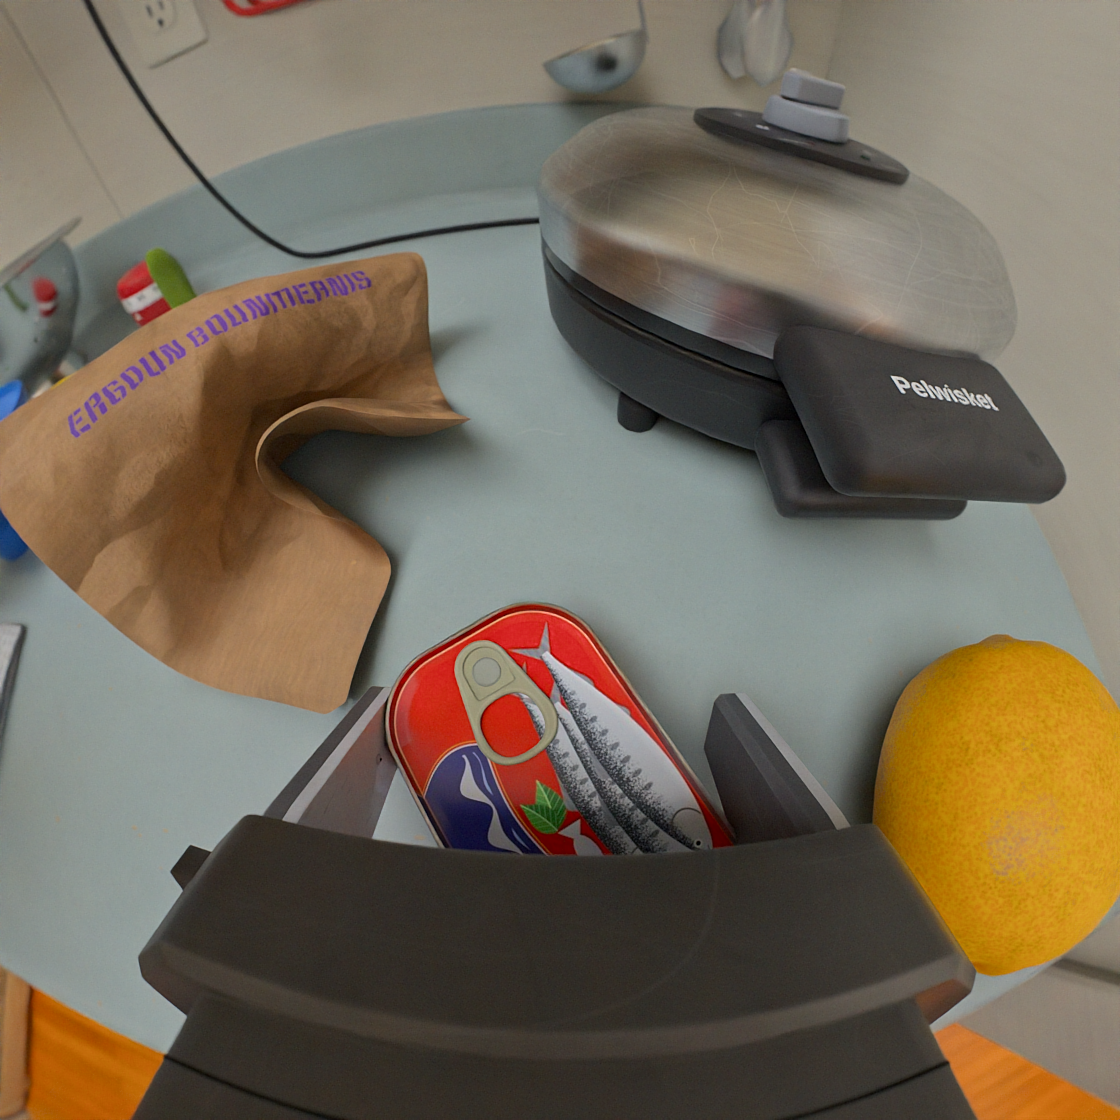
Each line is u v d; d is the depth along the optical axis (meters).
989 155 0.131
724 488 0.167
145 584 0.110
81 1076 0.388
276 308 0.127
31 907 0.082
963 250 0.083
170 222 0.288
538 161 0.311
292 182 0.293
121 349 0.097
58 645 0.140
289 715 0.129
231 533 0.152
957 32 0.108
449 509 0.166
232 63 0.193
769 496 0.165
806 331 0.095
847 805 0.109
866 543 0.153
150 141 0.223
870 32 0.162
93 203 0.247
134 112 0.195
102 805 0.108
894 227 0.083
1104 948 0.083
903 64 0.154
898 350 0.093
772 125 0.116
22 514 0.079
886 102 0.184
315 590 0.147
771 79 0.207
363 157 0.288
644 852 0.088
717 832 0.089
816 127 0.104
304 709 0.130
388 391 0.197
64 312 0.215
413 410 0.125
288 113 0.246
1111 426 0.113
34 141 0.171
